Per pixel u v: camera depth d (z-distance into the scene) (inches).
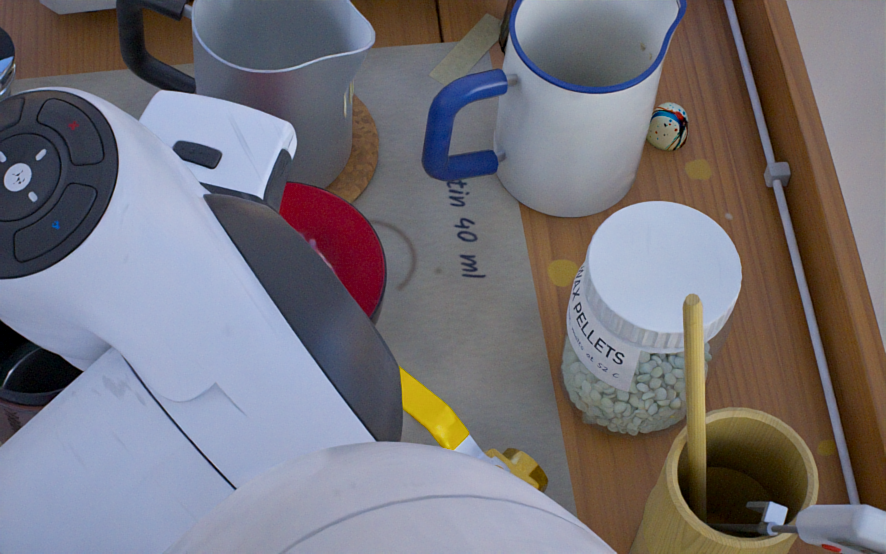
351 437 21.54
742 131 39.89
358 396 21.47
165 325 20.89
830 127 48.00
